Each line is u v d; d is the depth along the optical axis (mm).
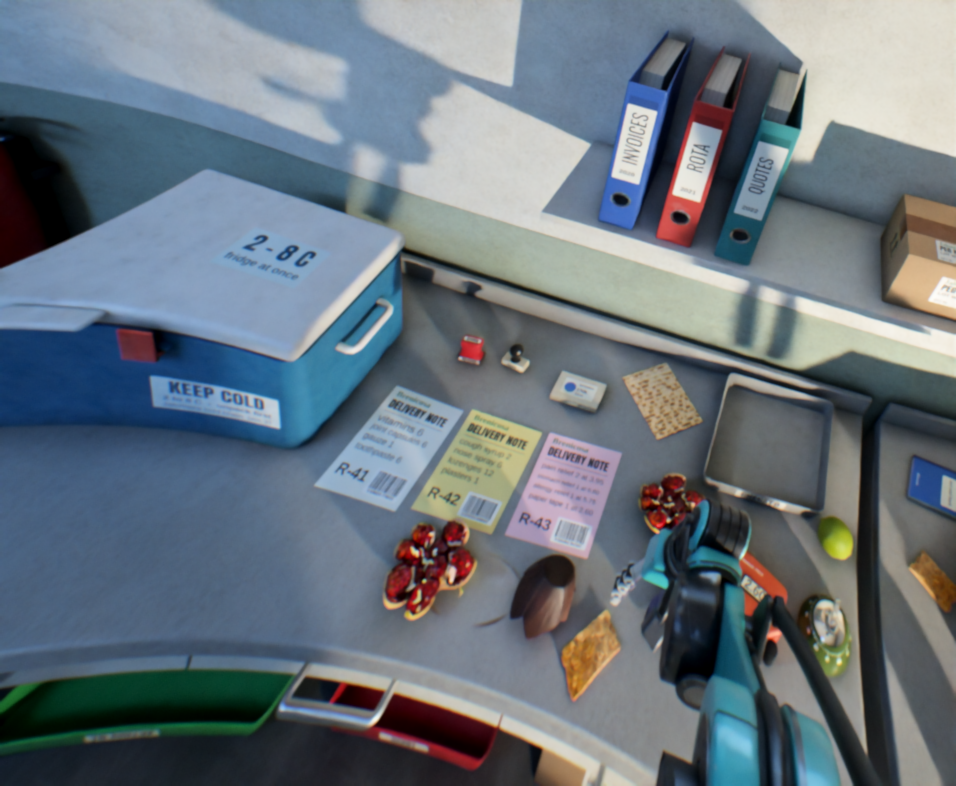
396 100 1401
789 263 1158
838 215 1305
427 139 1436
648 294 1534
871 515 1385
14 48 1525
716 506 849
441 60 1328
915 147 1219
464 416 1344
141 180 1692
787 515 1310
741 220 1086
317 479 1193
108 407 1212
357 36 1340
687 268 1473
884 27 1120
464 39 1293
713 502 855
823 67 1177
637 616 1119
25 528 1152
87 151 1665
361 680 1149
